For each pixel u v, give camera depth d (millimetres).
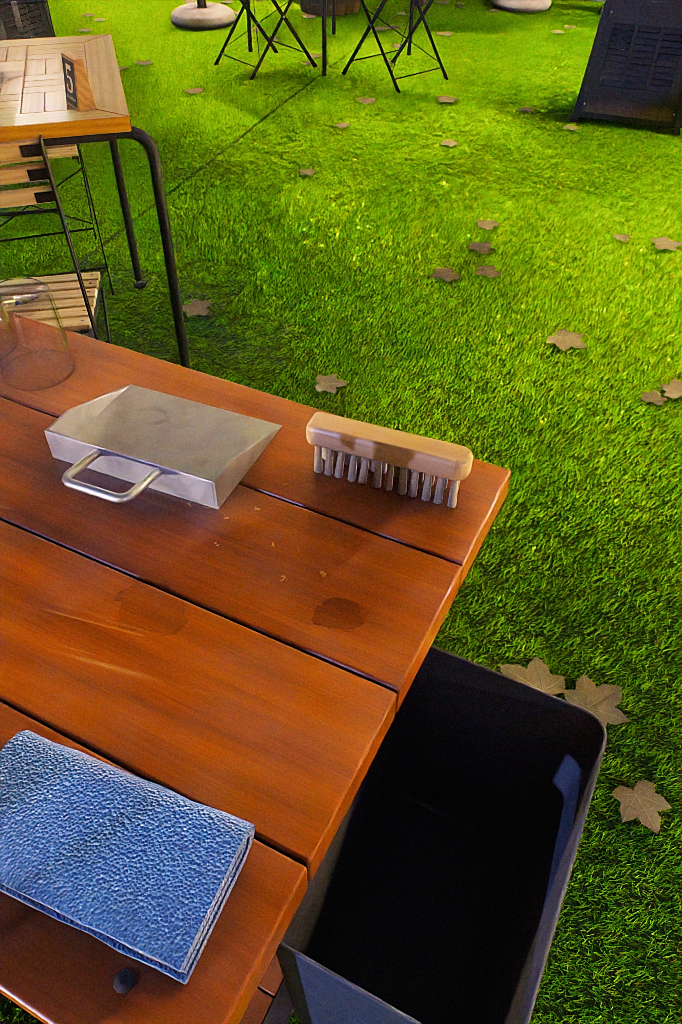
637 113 3631
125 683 536
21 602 588
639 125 3737
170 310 2409
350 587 601
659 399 2063
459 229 2863
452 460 634
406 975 792
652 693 1419
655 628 1523
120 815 438
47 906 408
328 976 538
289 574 610
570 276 2601
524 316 2405
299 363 2191
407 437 655
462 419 2008
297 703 526
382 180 3204
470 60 4566
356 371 2176
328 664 549
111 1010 394
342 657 553
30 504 666
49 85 1635
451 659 731
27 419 754
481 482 691
